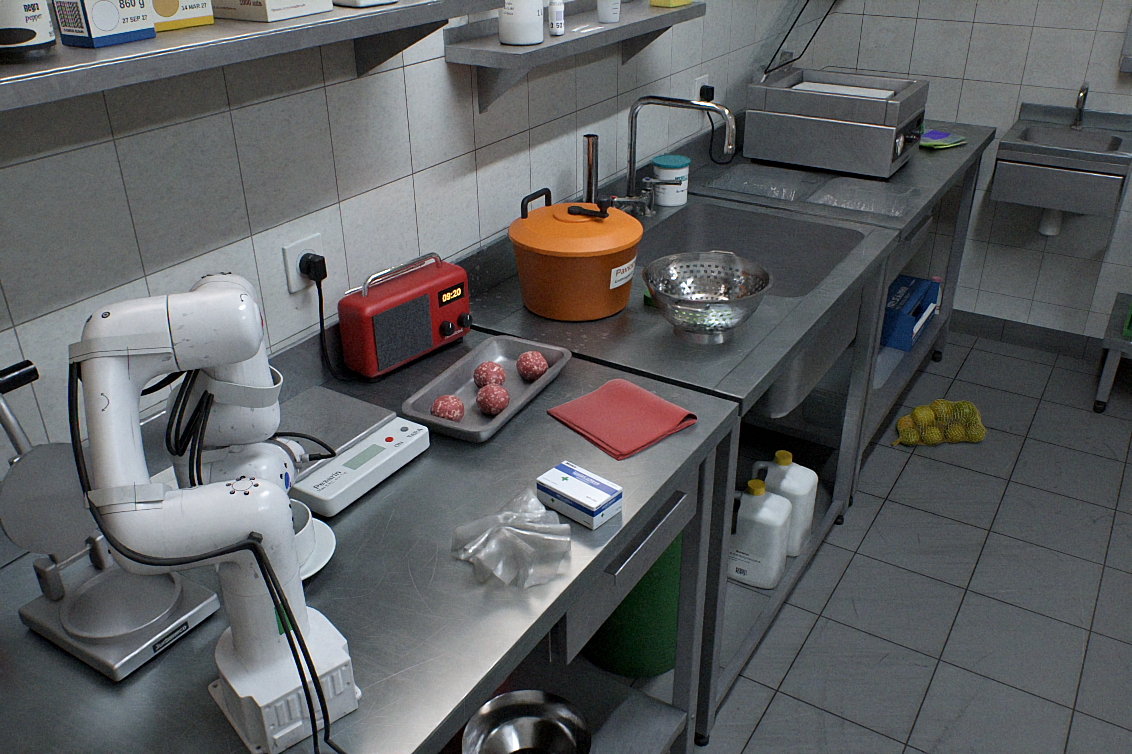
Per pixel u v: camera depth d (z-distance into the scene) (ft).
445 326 5.922
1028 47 11.250
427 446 5.042
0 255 4.022
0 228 3.995
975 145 10.312
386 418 5.045
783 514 8.237
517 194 7.166
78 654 3.713
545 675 6.756
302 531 4.115
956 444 10.574
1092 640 7.927
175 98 4.541
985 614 8.207
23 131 3.978
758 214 8.429
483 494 4.723
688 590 6.001
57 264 4.244
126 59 3.418
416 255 6.337
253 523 3.122
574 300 6.344
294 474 4.003
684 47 8.909
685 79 9.088
